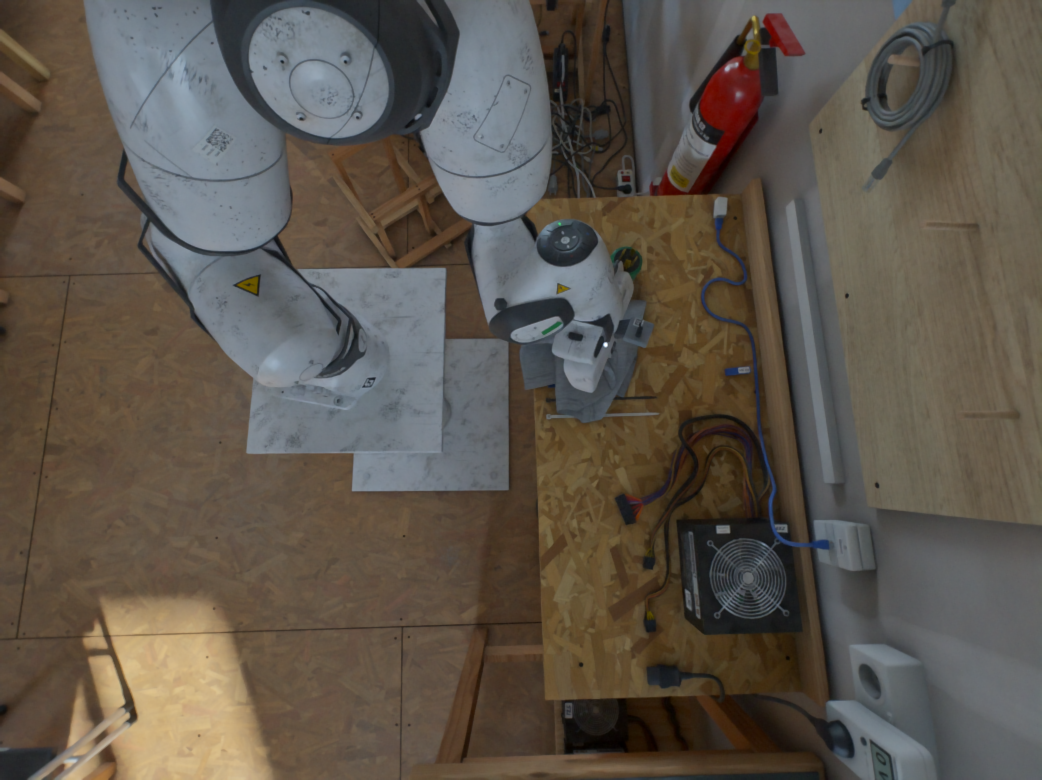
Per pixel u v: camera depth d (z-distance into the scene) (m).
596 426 0.858
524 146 0.369
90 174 1.831
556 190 1.798
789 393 0.818
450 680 1.515
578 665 0.787
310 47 0.230
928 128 0.528
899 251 0.572
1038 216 0.420
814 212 0.755
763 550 0.755
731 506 0.833
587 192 1.804
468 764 0.788
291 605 1.555
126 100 0.296
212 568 1.575
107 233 1.788
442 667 1.521
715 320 0.893
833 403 0.723
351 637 1.537
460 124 0.342
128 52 0.274
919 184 0.541
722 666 0.787
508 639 1.536
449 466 1.622
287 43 0.228
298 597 1.559
